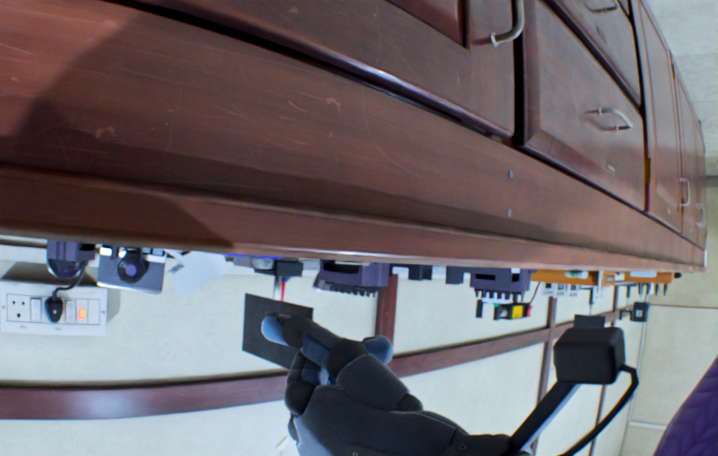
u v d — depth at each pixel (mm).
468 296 1694
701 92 1820
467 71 384
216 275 786
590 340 158
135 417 875
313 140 291
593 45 661
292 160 281
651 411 3649
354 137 315
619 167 707
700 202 1837
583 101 586
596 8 674
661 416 3562
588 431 2882
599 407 2978
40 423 724
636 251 851
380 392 217
